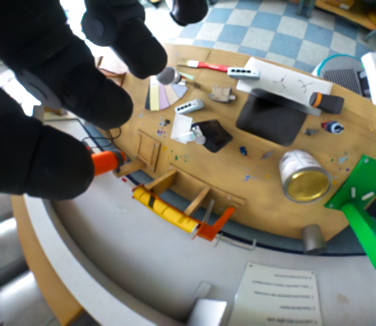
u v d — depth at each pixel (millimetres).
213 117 410
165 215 265
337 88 300
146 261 154
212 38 1320
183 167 459
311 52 1046
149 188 309
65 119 547
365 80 663
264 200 381
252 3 1146
